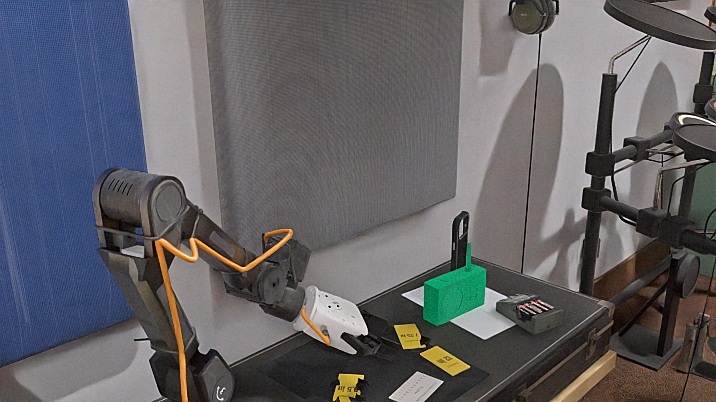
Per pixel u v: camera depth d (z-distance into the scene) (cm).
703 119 182.0
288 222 115.5
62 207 86.3
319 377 110.9
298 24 107.4
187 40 99.6
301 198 116.5
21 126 80.4
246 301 119.6
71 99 84.0
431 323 128.2
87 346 99.0
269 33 103.7
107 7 84.8
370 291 144.5
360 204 128.0
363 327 104.0
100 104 86.9
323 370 112.8
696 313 247.6
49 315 88.3
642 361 214.7
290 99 109.7
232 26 98.8
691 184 229.8
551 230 200.8
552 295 139.1
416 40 129.0
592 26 190.5
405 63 128.2
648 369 212.4
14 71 78.5
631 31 210.0
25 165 81.8
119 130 89.6
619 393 200.2
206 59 102.6
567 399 125.7
